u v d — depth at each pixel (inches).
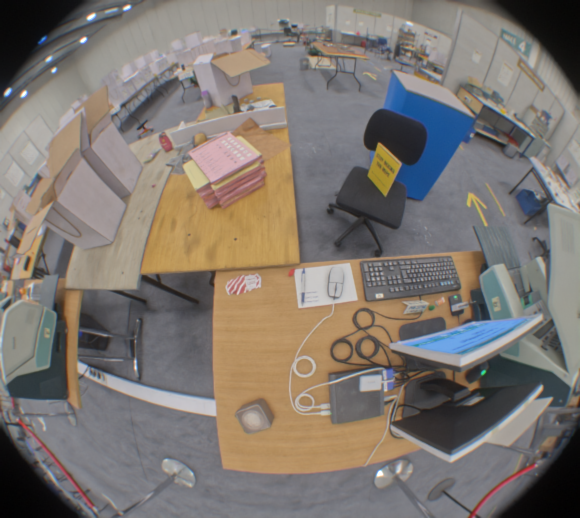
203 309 55.74
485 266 24.46
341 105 98.93
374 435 18.91
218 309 27.11
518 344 12.80
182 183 35.57
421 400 19.55
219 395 22.35
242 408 19.59
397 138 39.42
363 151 79.19
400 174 58.62
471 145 86.68
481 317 21.48
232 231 30.16
